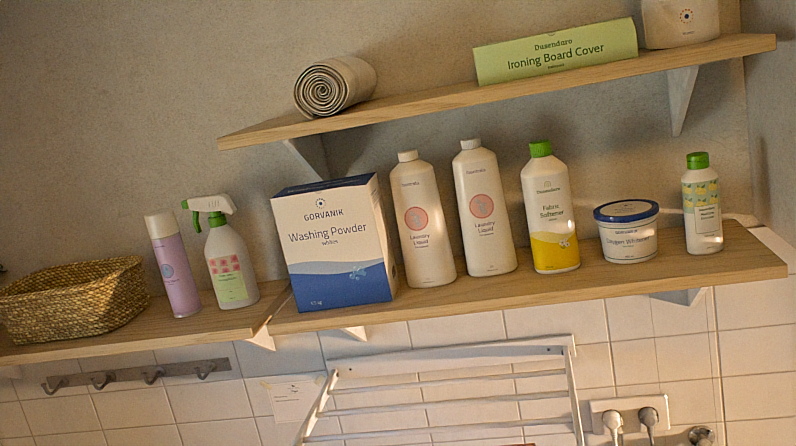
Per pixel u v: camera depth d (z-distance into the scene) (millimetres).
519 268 1177
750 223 1206
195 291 1294
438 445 1442
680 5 991
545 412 1376
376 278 1136
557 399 1363
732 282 993
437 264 1158
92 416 1582
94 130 1376
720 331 1265
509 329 1337
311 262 1144
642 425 1336
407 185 1129
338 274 1143
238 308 1268
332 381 1372
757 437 1312
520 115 1221
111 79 1338
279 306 1292
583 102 1195
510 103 1218
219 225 1241
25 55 1355
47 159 1414
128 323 1312
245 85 1294
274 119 1255
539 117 1216
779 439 1306
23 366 1575
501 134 1236
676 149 1191
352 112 1028
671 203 1219
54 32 1330
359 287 1145
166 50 1301
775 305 1233
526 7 1166
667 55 919
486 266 1162
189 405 1525
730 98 1152
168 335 1199
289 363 1447
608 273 1073
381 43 1227
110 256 1456
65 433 1611
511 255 1163
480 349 1345
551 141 1224
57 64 1348
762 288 1228
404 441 1454
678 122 1132
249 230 1381
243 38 1268
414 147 1271
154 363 1508
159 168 1375
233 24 1264
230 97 1306
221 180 1359
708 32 998
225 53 1282
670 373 1305
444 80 1226
